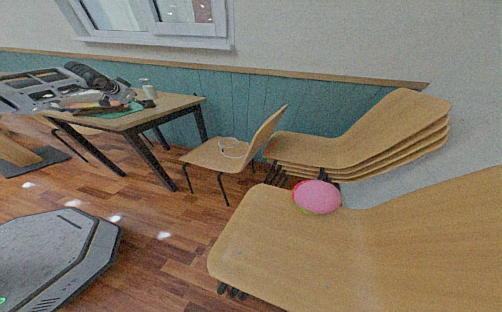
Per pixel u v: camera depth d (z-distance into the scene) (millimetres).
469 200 287
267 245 414
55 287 517
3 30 1168
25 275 508
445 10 527
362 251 402
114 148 1563
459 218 285
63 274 521
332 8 599
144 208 998
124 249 789
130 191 1109
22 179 1148
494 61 460
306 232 451
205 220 950
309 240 432
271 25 691
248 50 794
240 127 1216
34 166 1246
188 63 922
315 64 756
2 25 1134
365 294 331
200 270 732
